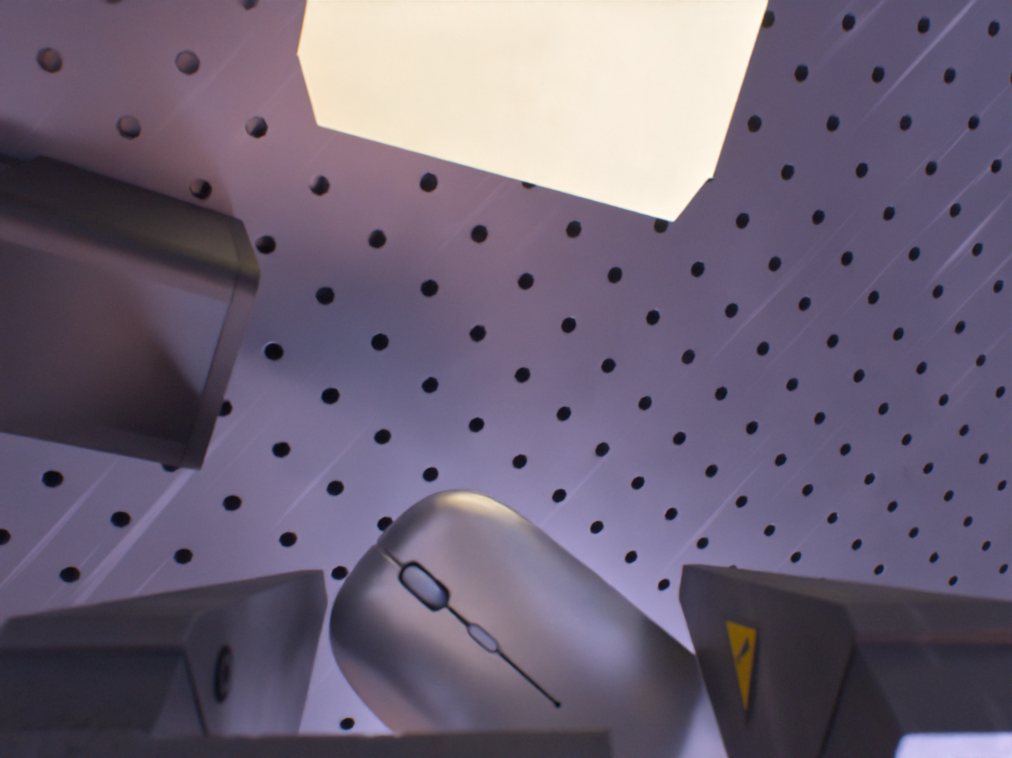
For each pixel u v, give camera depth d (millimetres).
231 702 124
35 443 253
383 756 89
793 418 354
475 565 189
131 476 267
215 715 117
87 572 273
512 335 296
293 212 256
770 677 138
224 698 120
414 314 281
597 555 343
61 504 262
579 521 334
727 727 163
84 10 221
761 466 357
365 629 187
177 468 272
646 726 173
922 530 407
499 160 272
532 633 181
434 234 274
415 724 180
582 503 331
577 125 277
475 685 178
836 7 295
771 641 137
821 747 118
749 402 343
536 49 263
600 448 332
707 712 177
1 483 254
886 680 102
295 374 274
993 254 361
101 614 110
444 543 192
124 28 225
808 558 386
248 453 277
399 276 274
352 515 298
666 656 182
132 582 279
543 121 273
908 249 344
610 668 178
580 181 284
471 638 181
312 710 321
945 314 364
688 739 173
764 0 284
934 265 352
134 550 275
